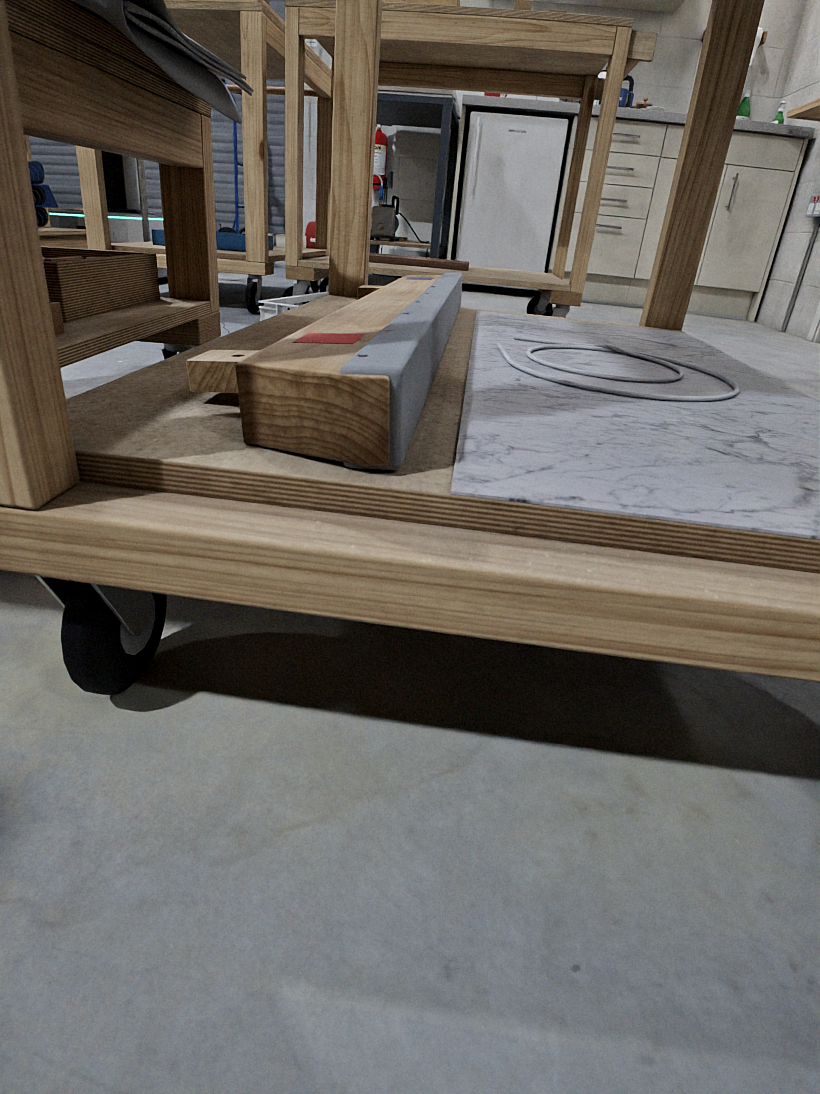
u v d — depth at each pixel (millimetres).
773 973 274
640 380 565
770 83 3126
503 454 350
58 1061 224
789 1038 249
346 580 281
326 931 279
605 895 304
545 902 299
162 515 293
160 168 788
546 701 432
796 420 487
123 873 295
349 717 404
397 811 341
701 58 840
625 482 325
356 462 308
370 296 641
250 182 1783
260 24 1595
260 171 1766
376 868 309
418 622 287
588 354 684
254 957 266
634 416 452
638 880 313
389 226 3100
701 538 290
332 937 277
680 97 3213
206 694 412
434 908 293
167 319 734
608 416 446
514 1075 233
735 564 293
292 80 1608
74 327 615
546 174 2984
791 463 381
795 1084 234
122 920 275
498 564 275
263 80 1663
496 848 325
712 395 544
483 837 330
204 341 859
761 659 273
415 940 278
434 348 480
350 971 264
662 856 327
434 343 477
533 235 3119
